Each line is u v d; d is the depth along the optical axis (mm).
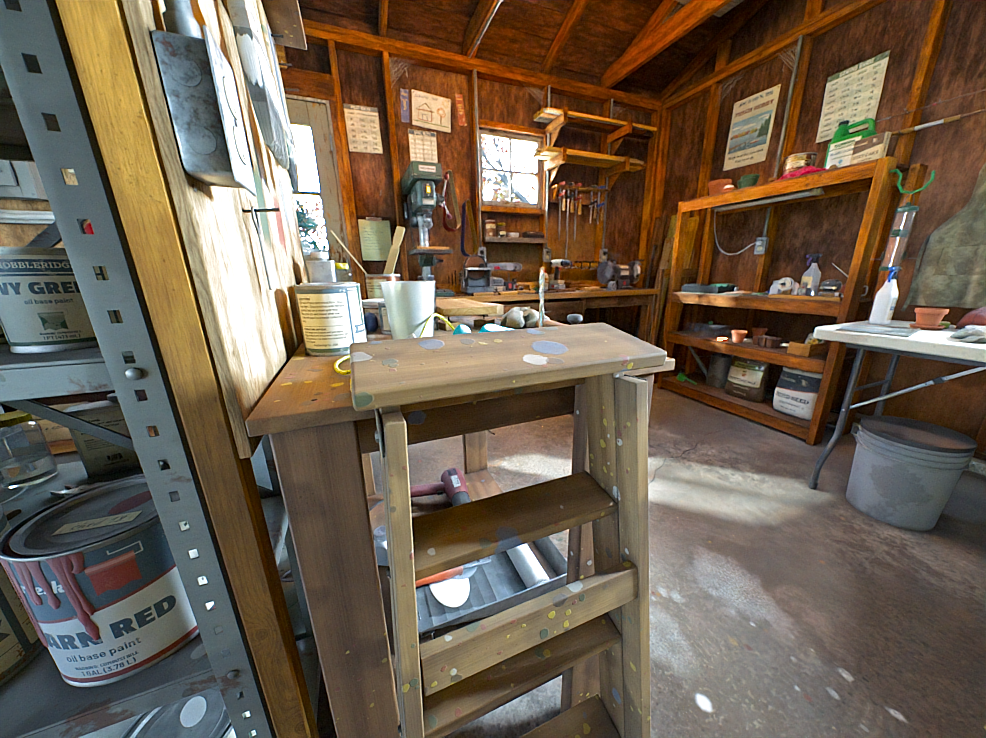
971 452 1244
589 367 369
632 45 2657
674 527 1391
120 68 274
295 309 770
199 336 336
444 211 2657
